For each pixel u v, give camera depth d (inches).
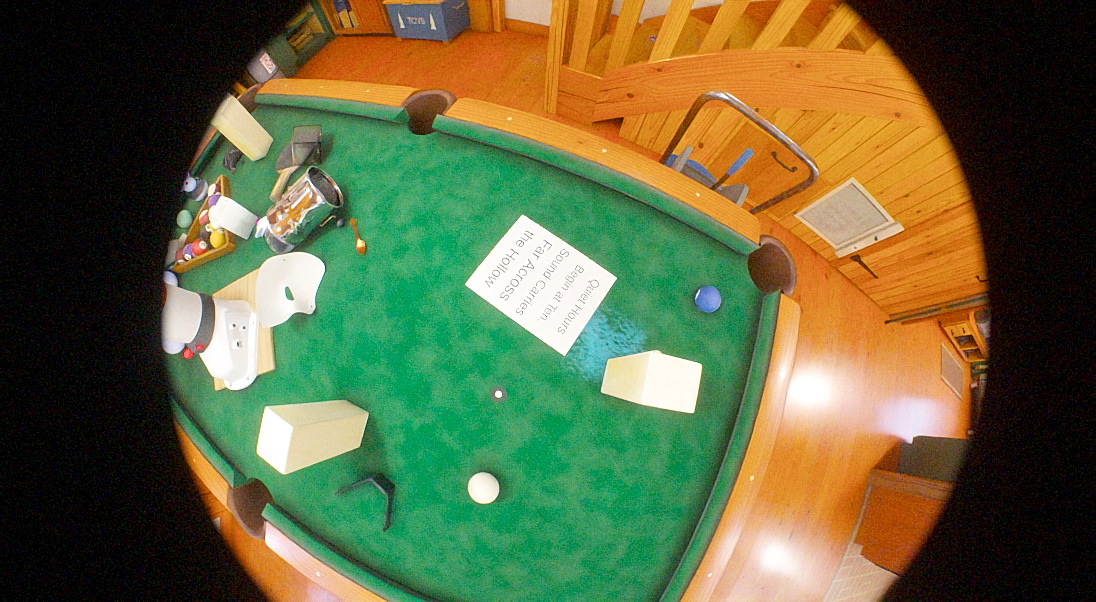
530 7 58.60
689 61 37.27
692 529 19.76
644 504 19.74
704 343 22.79
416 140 22.70
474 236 21.74
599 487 19.59
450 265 21.07
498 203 22.53
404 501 17.26
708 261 24.30
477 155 23.16
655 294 22.93
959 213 26.90
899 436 61.34
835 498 53.54
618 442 20.42
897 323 69.48
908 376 66.63
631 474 20.08
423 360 19.53
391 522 16.69
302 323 18.29
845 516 53.02
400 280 20.28
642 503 19.74
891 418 61.68
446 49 62.51
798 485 52.71
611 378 18.95
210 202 16.02
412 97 21.71
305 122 21.45
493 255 21.59
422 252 20.92
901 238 43.04
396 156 22.12
